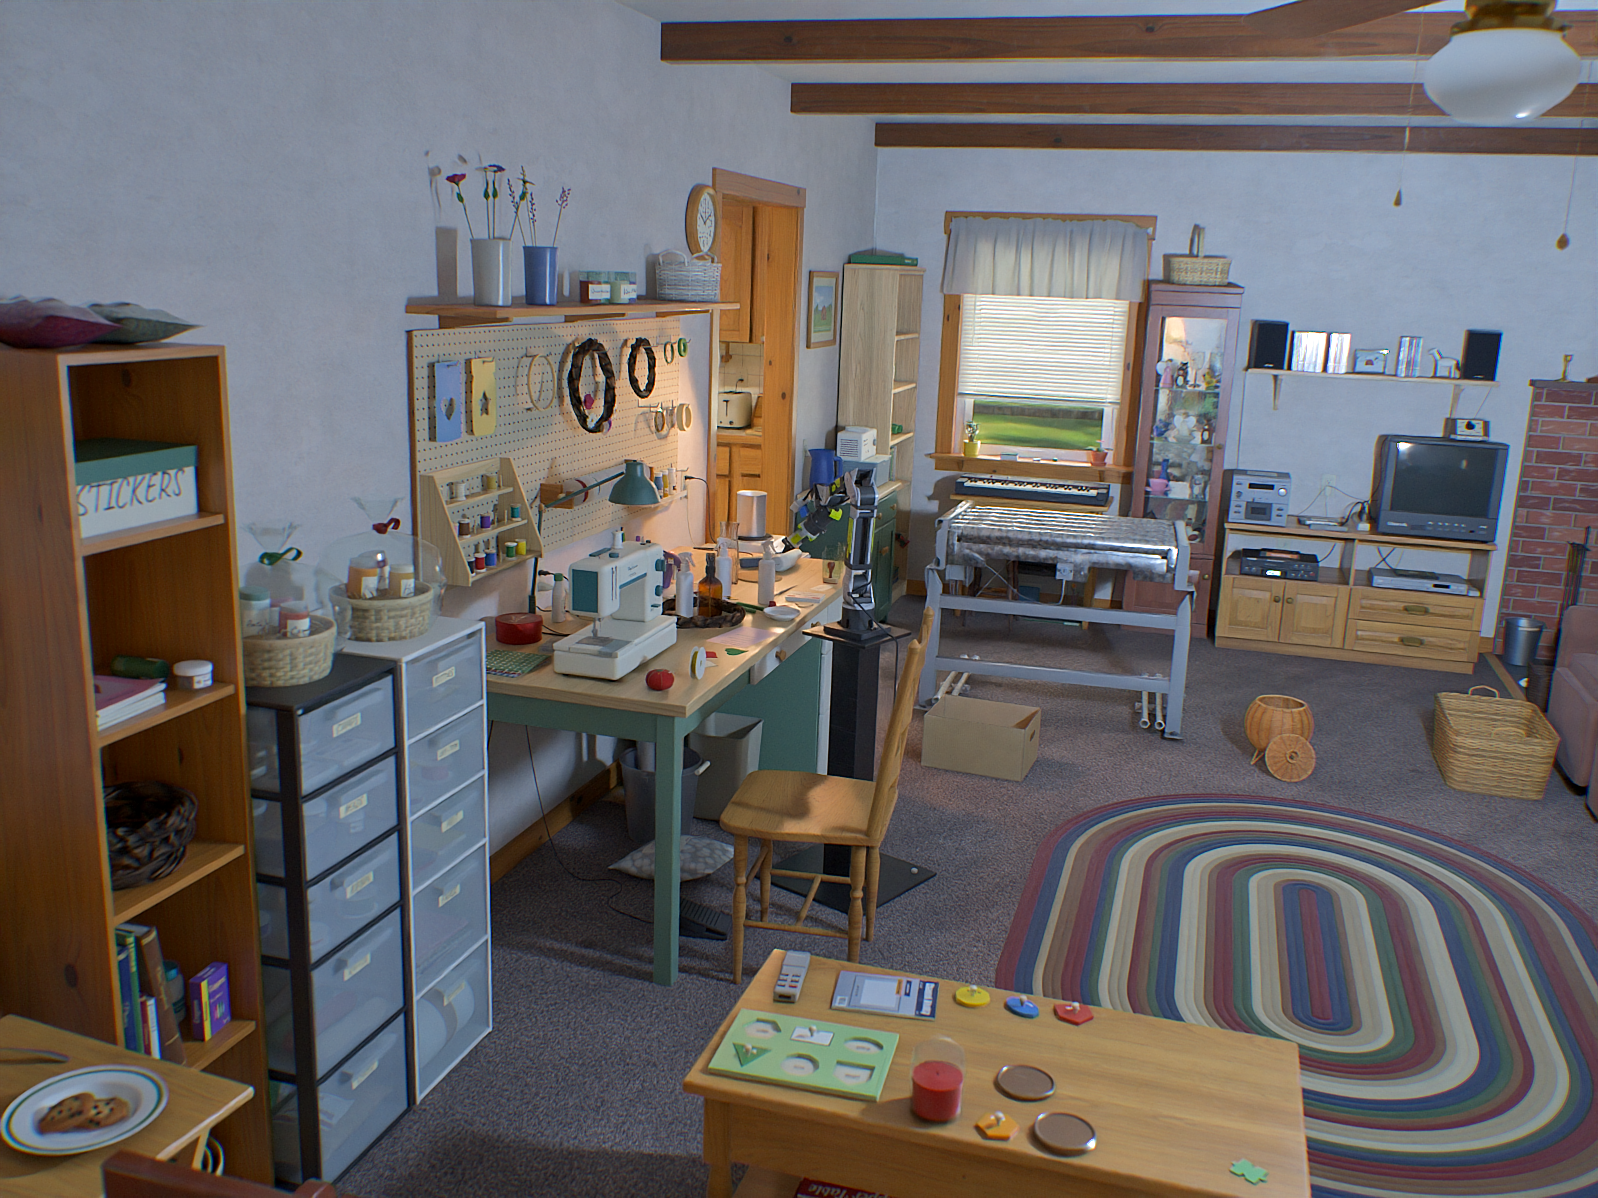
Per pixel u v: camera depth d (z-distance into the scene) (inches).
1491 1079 125.88
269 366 112.75
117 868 92.41
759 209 290.24
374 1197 104.84
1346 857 174.28
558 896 156.03
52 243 90.71
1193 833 180.38
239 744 95.22
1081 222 281.37
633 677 137.07
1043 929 152.03
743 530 203.96
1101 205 281.74
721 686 137.87
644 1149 111.82
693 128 193.89
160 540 93.50
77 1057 76.59
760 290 293.89
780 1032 96.05
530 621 147.72
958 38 169.16
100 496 83.19
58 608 80.41
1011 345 294.08
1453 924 156.75
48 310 77.39
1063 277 283.88
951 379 297.60
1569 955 150.25
